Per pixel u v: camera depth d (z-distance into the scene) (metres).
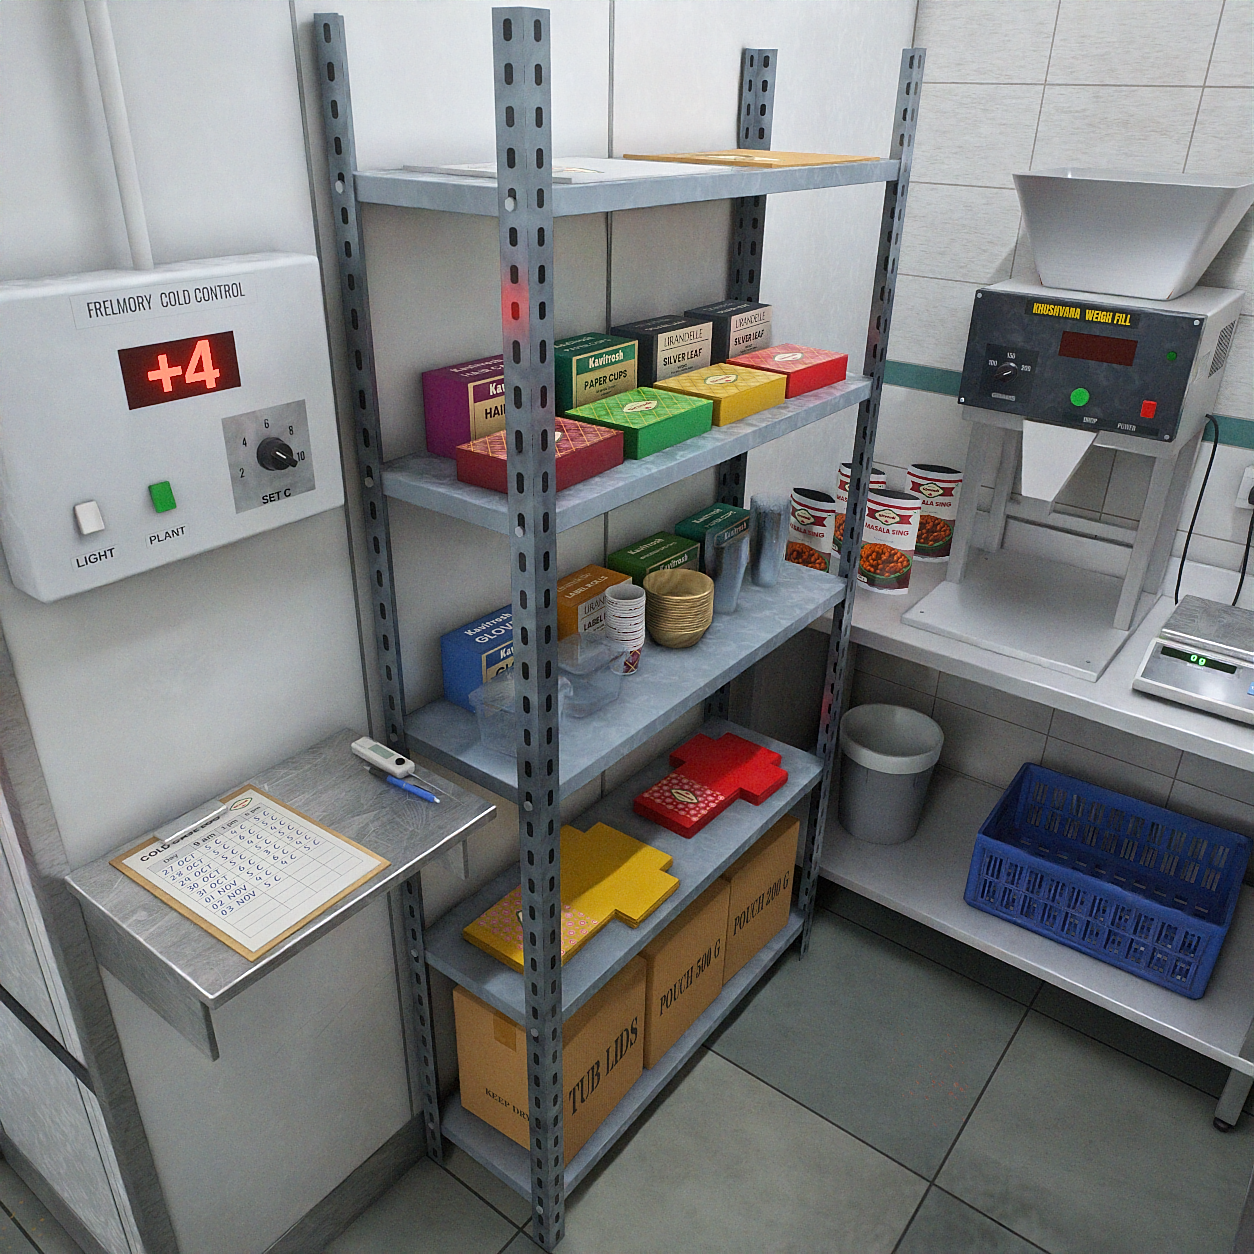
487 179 1.175
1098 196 1.861
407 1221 1.908
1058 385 1.963
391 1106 1.898
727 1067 2.224
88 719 1.201
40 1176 1.846
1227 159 2.016
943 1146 2.067
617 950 1.763
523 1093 1.843
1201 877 2.403
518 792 1.434
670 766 2.247
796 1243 1.886
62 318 0.984
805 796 2.751
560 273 1.609
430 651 1.626
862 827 2.573
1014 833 2.611
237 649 1.337
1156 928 2.135
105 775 1.240
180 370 1.091
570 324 1.662
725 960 2.233
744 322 1.849
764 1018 2.344
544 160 1.072
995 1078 2.213
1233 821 2.457
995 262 2.340
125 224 1.048
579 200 1.137
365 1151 1.875
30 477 1.003
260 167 1.171
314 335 1.209
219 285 1.098
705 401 1.556
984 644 2.104
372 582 1.469
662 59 1.651
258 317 1.145
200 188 1.123
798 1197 1.965
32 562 1.033
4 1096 1.804
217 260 1.132
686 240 1.840
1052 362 1.955
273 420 1.198
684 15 1.662
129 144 1.016
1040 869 2.239
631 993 1.906
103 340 1.020
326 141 1.215
